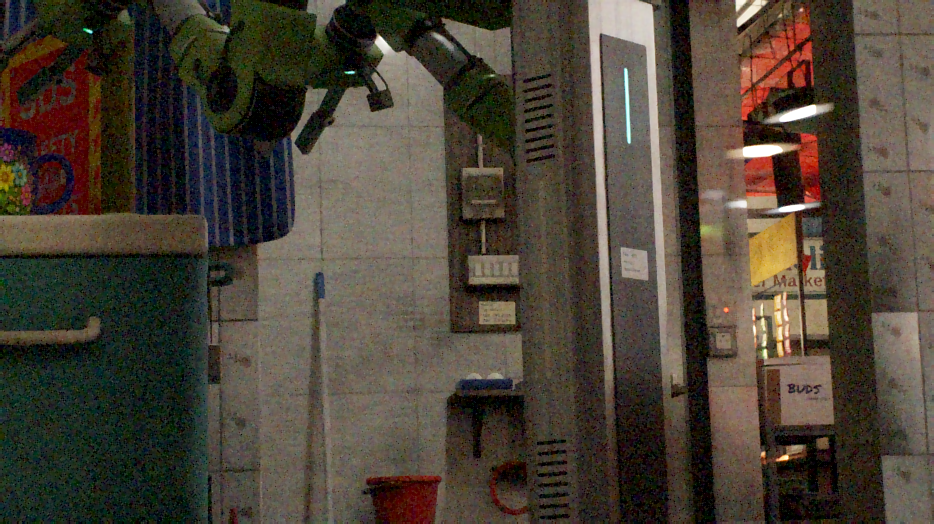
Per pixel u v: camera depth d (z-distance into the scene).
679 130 6.924
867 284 3.193
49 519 2.282
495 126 2.488
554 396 2.103
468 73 2.502
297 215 6.697
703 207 6.896
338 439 6.597
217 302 3.037
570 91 2.137
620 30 2.190
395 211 6.745
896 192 3.214
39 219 2.333
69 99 2.679
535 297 2.133
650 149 2.199
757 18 8.414
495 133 2.487
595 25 2.158
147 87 3.063
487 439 6.665
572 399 2.087
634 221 2.161
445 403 6.664
